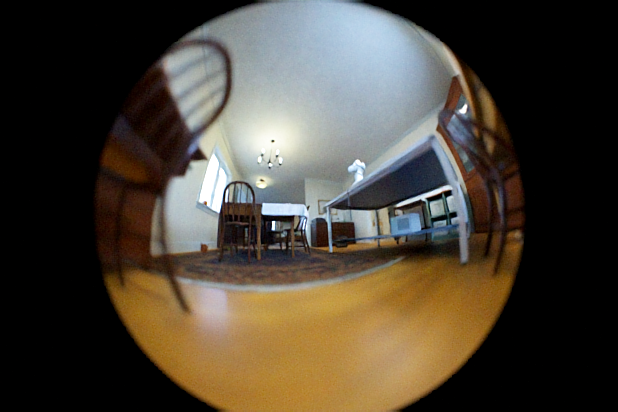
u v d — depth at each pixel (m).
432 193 1.624
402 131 1.987
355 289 0.482
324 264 1.107
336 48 0.618
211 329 0.160
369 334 0.181
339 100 1.548
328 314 0.308
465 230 0.303
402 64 0.564
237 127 1.936
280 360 0.123
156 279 0.243
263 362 0.110
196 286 0.372
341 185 5.070
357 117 1.889
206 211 1.818
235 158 2.953
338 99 1.529
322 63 0.882
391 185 1.260
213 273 0.617
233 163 3.066
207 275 0.551
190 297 0.264
